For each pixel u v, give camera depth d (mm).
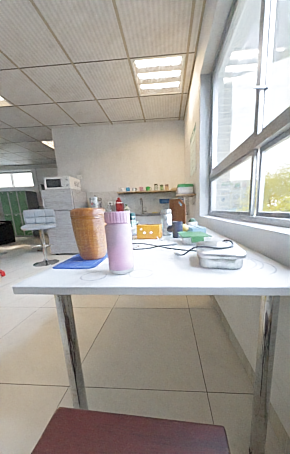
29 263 2586
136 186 3241
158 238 896
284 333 508
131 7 1302
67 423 327
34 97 2285
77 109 2582
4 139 3546
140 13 1343
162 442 296
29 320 1212
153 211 3310
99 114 2735
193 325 1110
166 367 822
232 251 452
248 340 749
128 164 3174
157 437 303
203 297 1454
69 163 3237
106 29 1454
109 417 334
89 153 3180
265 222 745
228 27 1113
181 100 2436
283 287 343
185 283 371
